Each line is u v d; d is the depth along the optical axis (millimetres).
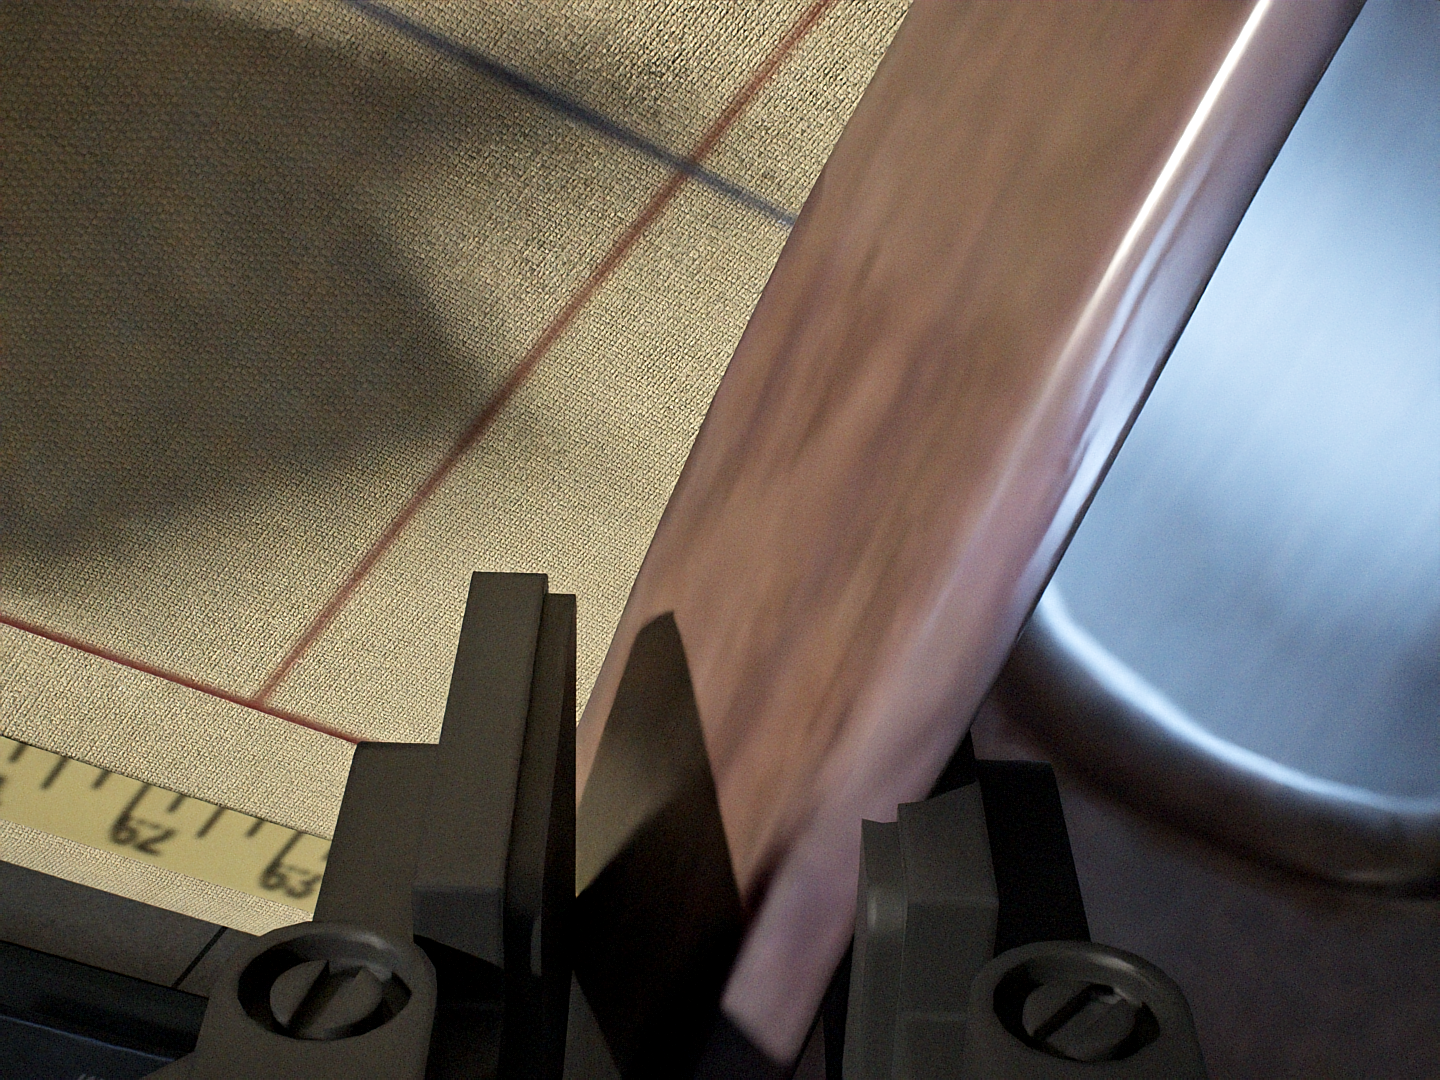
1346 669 250
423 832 134
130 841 341
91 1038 1582
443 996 133
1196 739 250
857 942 140
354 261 277
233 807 340
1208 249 129
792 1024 144
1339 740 254
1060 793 239
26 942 1755
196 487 297
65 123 256
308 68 257
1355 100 222
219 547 305
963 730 137
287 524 304
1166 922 246
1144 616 242
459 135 267
